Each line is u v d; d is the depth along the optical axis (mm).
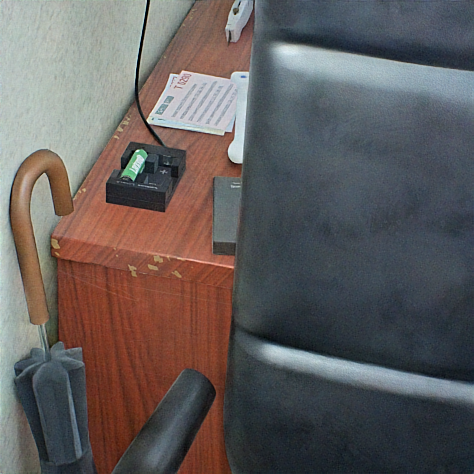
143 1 1630
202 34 1793
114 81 1530
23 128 1203
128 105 1619
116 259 1282
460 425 1025
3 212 1176
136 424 1383
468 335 997
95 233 1296
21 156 1208
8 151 1168
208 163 1448
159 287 1298
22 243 1193
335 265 1004
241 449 1087
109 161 1436
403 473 1051
